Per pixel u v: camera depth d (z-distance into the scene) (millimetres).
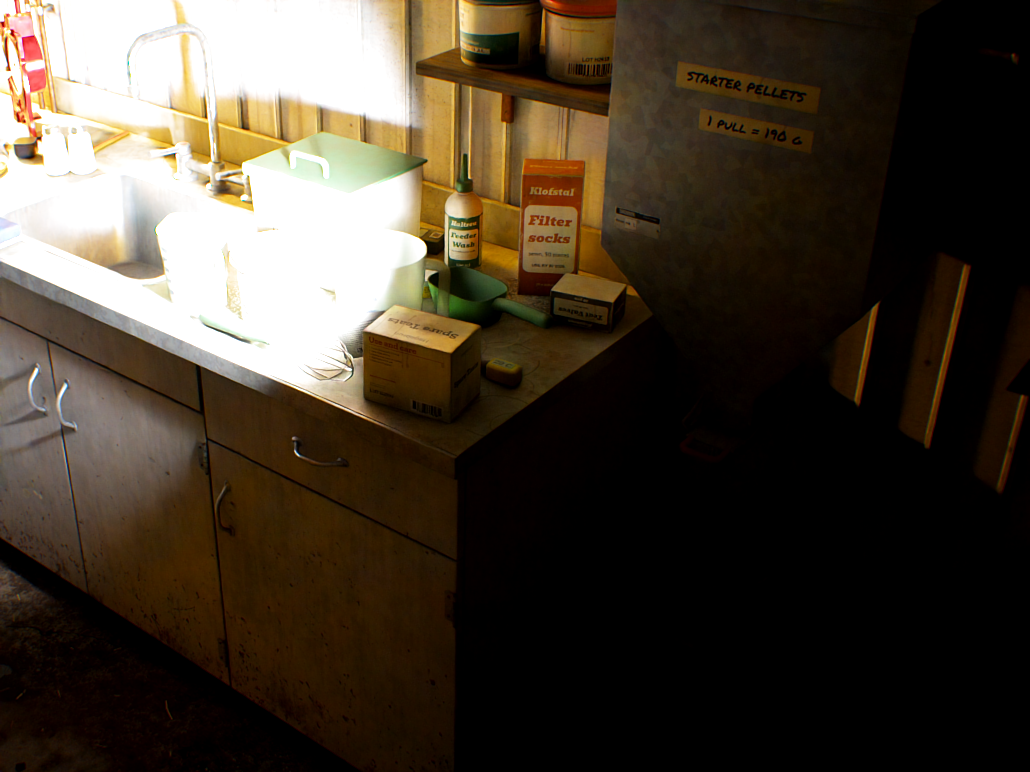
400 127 2517
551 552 2175
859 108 1568
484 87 2064
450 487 1870
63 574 2829
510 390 1959
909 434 2053
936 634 2163
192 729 2559
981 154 1812
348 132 2616
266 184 2262
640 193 1822
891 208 1637
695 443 2341
